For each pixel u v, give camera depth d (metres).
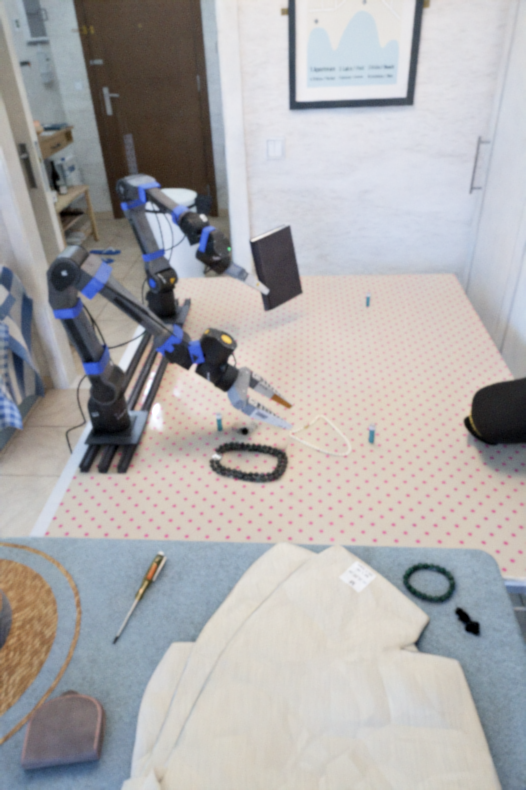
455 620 0.730
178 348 1.182
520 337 1.727
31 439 2.519
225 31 1.924
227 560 0.827
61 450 2.445
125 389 1.505
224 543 0.854
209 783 0.558
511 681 0.662
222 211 5.144
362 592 0.761
